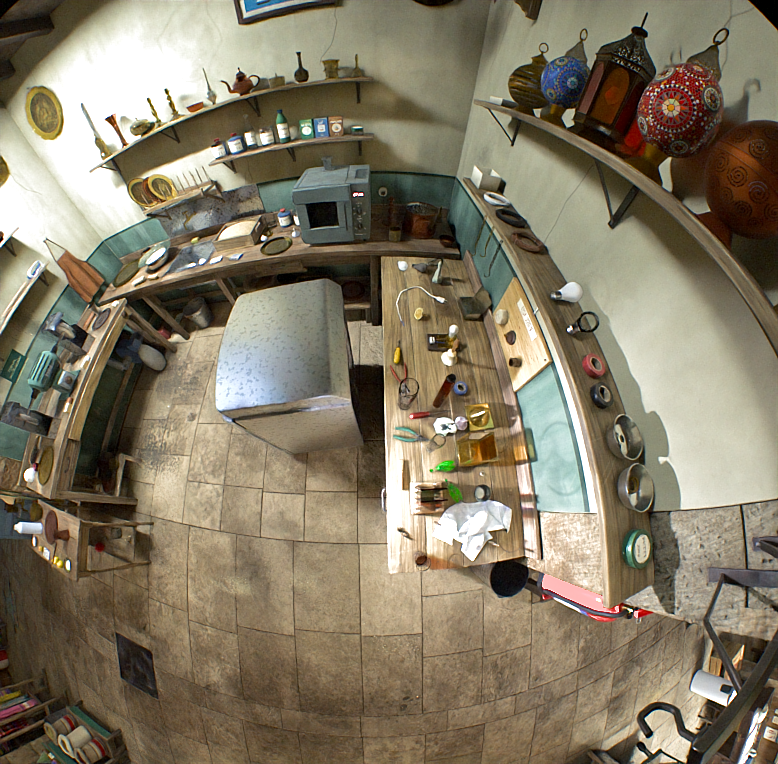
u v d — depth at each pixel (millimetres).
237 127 904
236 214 1512
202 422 1845
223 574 1378
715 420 208
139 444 1725
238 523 1542
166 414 1857
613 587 281
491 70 564
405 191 1495
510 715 927
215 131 882
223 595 1311
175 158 947
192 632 1146
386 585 1423
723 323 180
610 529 326
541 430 784
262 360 969
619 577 287
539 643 1186
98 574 1170
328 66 623
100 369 1200
